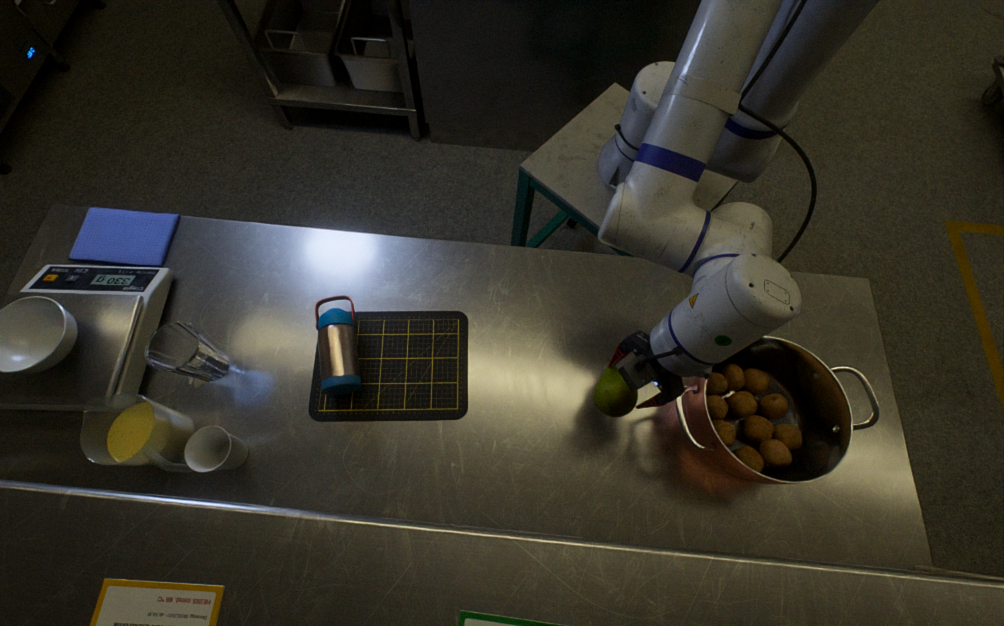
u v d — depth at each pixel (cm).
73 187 215.5
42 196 213.4
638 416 92.7
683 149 67.3
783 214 218.0
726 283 60.6
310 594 40.6
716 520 86.0
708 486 88.1
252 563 41.4
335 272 102.9
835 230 215.4
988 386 189.6
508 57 179.6
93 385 84.7
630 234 72.0
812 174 67.1
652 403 81.4
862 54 257.5
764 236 70.5
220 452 88.4
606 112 141.0
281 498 85.8
